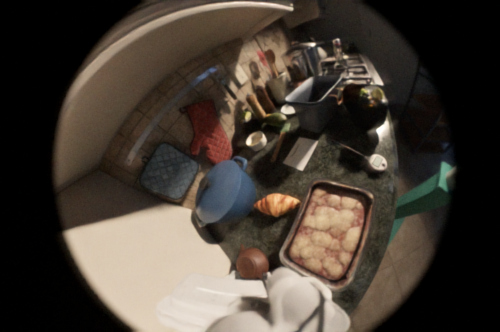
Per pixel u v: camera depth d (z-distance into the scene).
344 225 0.159
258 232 0.278
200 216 0.284
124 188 0.218
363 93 0.178
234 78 0.433
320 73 0.453
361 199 0.163
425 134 0.332
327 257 0.146
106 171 0.183
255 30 0.302
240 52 0.398
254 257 0.188
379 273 0.347
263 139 0.430
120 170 0.220
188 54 0.219
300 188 0.282
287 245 0.194
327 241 0.161
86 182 0.100
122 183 0.225
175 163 0.336
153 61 0.125
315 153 0.308
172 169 0.332
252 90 0.531
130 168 0.246
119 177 0.220
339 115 0.320
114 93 0.092
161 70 0.183
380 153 0.189
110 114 0.117
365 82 0.318
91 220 0.070
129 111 0.191
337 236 0.157
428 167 0.357
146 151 0.279
